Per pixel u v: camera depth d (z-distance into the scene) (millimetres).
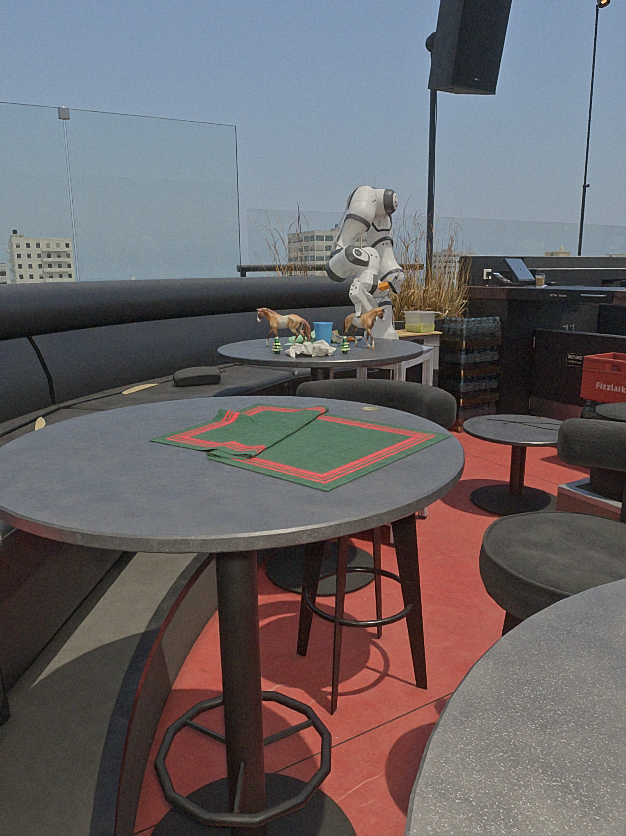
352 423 1179
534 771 356
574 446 1363
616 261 5987
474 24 4238
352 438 1074
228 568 1091
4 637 1336
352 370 3383
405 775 1525
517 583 1131
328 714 1745
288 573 2526
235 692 1150
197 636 2118
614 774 352
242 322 3490
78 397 2505
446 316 5003
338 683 1762
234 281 3465
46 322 2397
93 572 1792
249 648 1135
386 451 994
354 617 2237
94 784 1202
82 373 2523
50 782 1206
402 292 4610
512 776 353
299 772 1540
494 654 467
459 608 2286
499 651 471
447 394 1707
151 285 2988
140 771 1491
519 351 4884
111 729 1348
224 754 1601
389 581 2494
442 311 4981
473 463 3997
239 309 3511
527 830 317
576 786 344
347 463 935
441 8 4406
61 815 1131
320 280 3889
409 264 4571
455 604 2314
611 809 328
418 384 1843
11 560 1365
